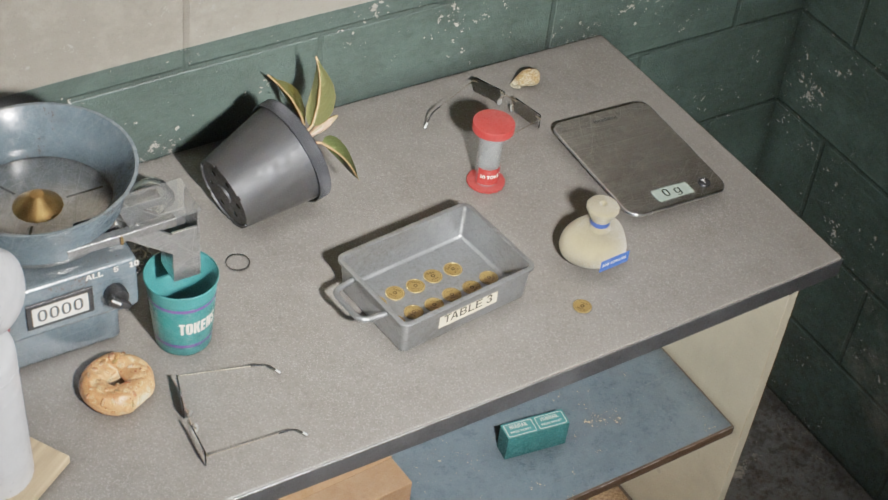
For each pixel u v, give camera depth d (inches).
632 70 92.05
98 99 77.12
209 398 69.16
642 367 95.40
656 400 93.37
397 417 69.42
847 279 108.84
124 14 74.59
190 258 67.84
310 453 67.32
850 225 106.88
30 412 67.39
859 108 102.51
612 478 88.35
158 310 68.96
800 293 114.14
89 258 64.38
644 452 90.09
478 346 73.31
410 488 82.13
